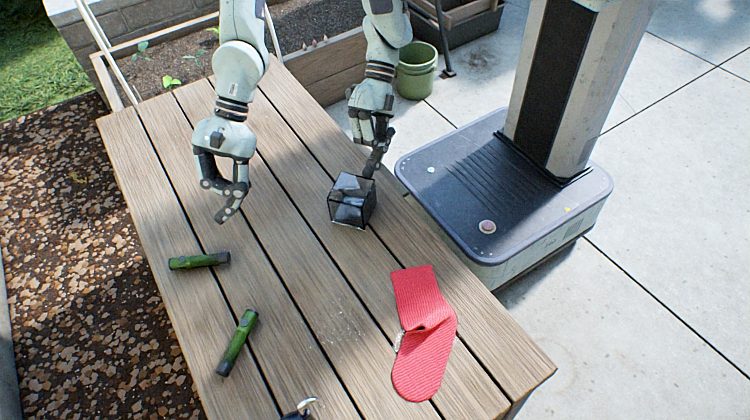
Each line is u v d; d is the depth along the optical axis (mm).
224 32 793
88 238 1659
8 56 2479
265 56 822
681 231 1553
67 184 1838
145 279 1538
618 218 1600
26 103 2187
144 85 1787
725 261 1473
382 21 836
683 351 1299
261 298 860
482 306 827
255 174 1064
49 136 2032
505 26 2413
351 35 1885
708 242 1520
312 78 1916
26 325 1451
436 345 781
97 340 1405
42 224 1711
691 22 2349
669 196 1649
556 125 1269
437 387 738
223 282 886
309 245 930
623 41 1008
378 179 1035
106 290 1519
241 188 845
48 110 2152
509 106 1406
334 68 1946
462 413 715
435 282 858
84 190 1810
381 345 791
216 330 824
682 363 1278
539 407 1224
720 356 1285
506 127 1466
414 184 1400
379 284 866
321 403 654
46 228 1695
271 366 777
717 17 2367
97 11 1864
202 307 854
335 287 867
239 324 796
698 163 1742
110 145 1153
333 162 1076
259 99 1241
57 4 1838
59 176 1863
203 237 956
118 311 1463
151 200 1029
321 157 1089
